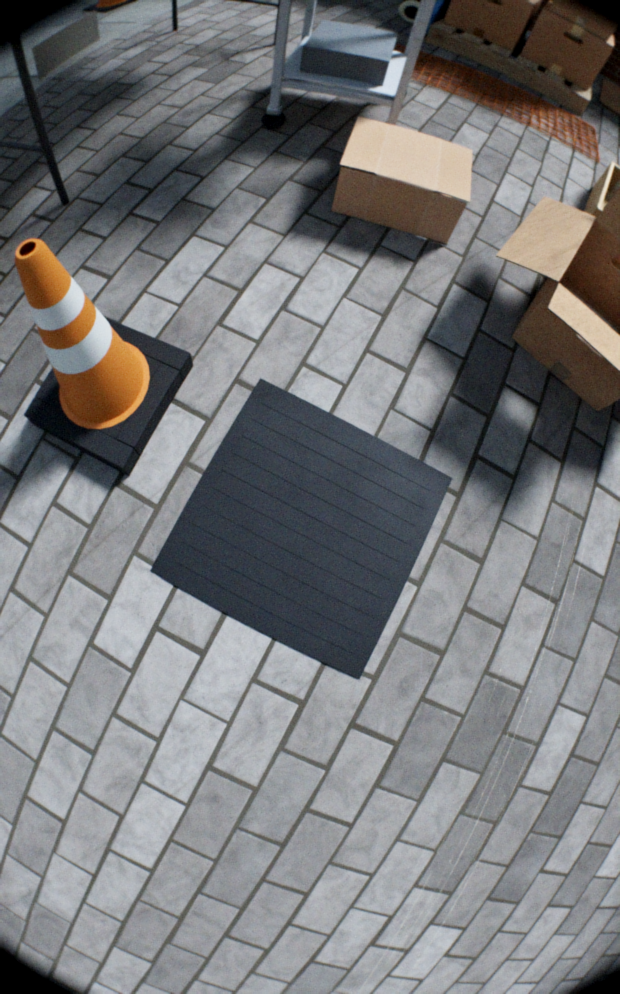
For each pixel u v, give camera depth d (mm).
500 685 971
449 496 1048
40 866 742
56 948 672
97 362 774
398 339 1116
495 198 1288
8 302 1020
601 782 944
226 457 1002
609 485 1110
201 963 731
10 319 1011
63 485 949
